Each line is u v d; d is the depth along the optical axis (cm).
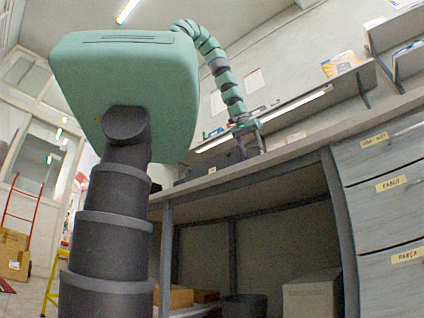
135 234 27.2
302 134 129.6
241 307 73.1
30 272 135.7
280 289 97.9
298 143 57.6
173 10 202.5
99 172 30.5
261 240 122.1
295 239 106.2
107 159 32.8
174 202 98.9
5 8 117.0
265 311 74.5
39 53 230.1
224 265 133.2
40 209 188.0
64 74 28.4
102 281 20.3
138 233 27.7
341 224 42.8
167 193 97.2
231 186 77.2
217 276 132.9
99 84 31.2
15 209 163.7
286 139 138.0
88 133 44.4
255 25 217.1
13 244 121.2
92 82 30.7
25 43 207.8
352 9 122.3
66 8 179.2
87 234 24.1
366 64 84.0
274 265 108.1
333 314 39.8
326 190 95.0
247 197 100.4
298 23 168.7
